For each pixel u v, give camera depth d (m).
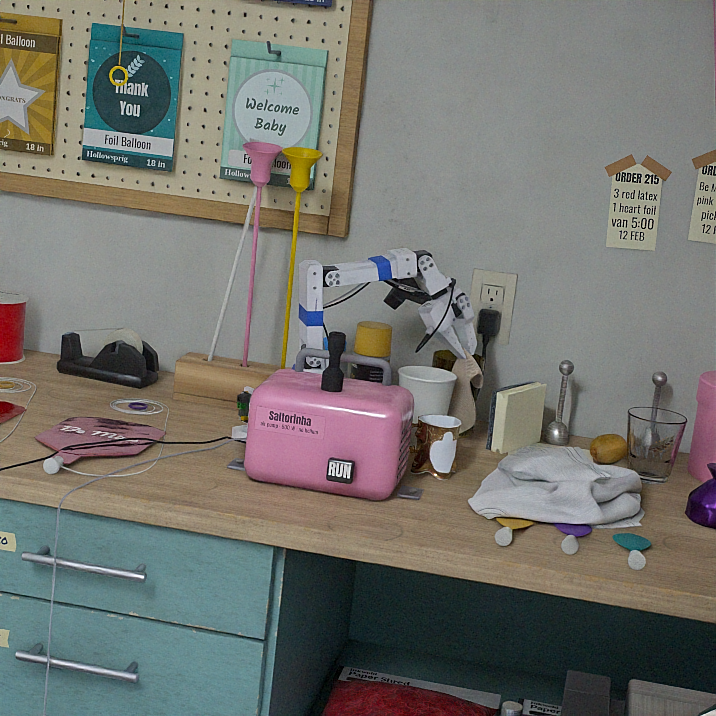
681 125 2.206
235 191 2.334
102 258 2.426
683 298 2.256
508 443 2.168
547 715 2.128
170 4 2.294
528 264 2.292
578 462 1.977
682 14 2.175
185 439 2.058
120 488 1.825
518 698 2.293
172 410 2.194
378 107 2.289
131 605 1.850
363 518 1.816
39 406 2.138
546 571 1.715
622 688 2.369
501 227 2.288
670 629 2.334
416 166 2.295
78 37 2.333
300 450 1.872
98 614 1.861
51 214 2.428
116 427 2.063
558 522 1.858
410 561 1.745
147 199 2.360
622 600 1.704
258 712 1.853
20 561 1.868
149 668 1.863
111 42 2.298
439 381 2.091
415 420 2.112
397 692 2.096
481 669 2.382
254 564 1.806
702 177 2.212
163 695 1.866
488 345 2.329
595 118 2.228
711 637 2.324
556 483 1.882
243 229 2.244
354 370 2.151
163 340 2.433
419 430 2.005
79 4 2.323
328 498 1.876
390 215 2.318
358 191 2.321
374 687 2.114
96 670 1.831
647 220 2.240
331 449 1.864
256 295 2.387
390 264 2.060
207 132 2.323
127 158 2.330
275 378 1.919
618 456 2.152
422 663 2.380
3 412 2.073
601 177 2.244
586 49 2.211
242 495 1.850
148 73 2.296
